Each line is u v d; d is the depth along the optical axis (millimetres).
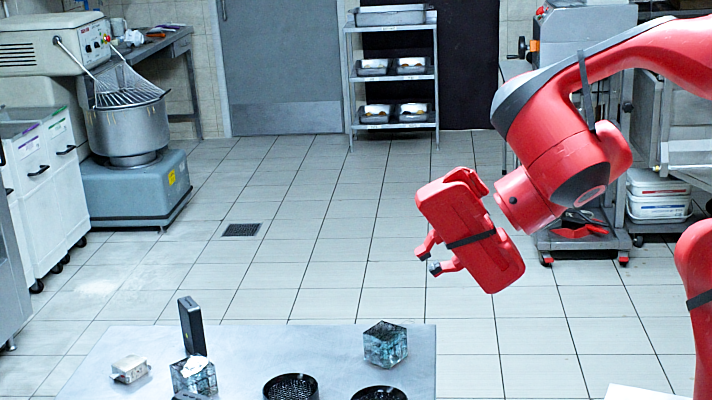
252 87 6298
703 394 1052
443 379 3091
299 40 6130
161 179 4502
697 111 3588
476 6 5907
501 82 6104
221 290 3916
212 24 6130
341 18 6025
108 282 4075
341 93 6250
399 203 4873
